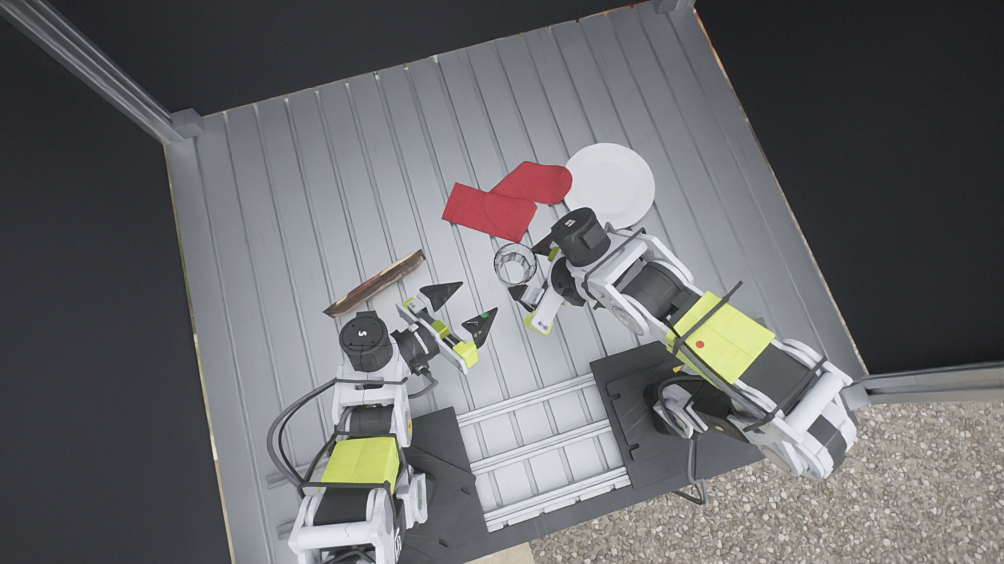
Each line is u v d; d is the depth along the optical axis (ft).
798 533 5.015
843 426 1.601
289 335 2.925
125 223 2.594
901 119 2.244
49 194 2.135
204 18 2.609
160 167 3.098
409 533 2.398
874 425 5.277
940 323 2.351
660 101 3.323
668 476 2.676
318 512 1.605
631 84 3.352
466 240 3.076
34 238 1.989
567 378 2.881
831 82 2.559
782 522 5.039
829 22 2.463
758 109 3.166
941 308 2.324
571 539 4.984
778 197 3.166
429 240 3.074
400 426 2.025
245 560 2.635
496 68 3.372
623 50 3.420
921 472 5.166
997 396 2.035
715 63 3.399
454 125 3.270
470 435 2.800
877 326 2.734
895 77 2.213
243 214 3.144
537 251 2.525
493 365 2.895
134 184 2.774
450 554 2.662
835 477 5.147
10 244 1.870
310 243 3.062
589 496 2.729
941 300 2.312
